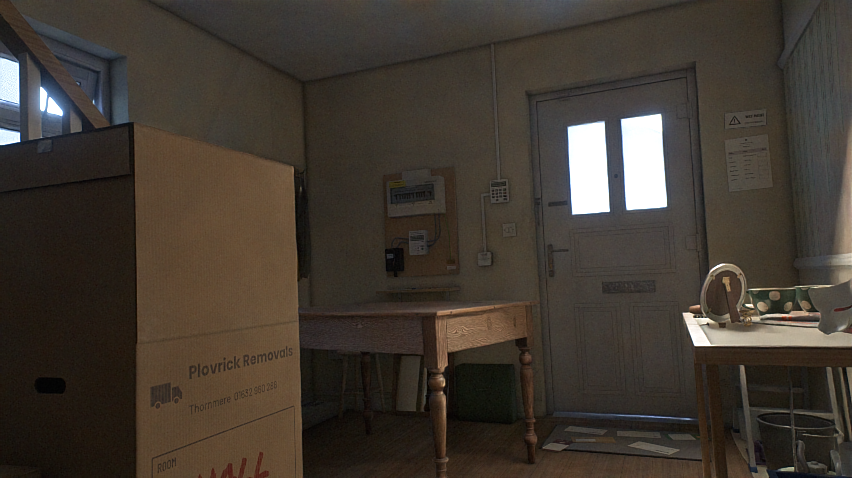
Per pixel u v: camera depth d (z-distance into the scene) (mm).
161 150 1165
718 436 1219
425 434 3385
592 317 3681
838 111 2309
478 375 3630
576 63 3660
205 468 1220
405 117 4100
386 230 4109
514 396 3622
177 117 3262
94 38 2824
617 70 3564
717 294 1639
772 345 1131
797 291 1858
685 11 3434
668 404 3500
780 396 3178
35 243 1198
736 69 3321
